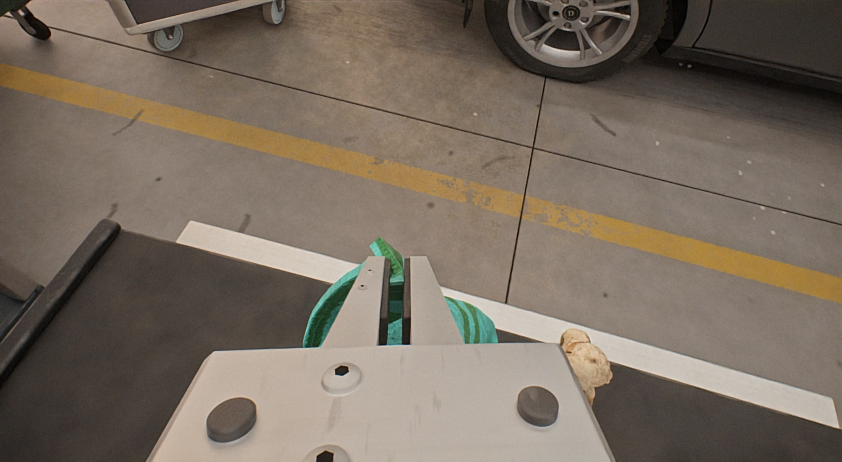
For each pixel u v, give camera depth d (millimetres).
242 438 66
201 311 410
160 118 1720
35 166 1565
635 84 2062
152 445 353
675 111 1987
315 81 1896
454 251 1520
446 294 479
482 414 72
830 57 1699
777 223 1705
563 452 67
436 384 77
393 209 1589
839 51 1674
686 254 1596
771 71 1813
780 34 1671
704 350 1415
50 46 1871
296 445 65
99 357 383
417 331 123
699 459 380
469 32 2163
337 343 117
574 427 71
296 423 68
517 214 1623
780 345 1447
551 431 70
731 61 1809
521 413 71
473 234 1562
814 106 2081
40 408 361
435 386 76
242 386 74
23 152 1591
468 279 1470
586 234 1603
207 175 1601
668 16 2373
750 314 1495
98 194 1527
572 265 1531
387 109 1846
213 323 405
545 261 1530
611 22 1977
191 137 1684
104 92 1765
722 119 1984
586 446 68
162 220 1494
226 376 76
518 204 1647
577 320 1429
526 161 1760
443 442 67
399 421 70
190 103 1772
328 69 1942
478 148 1775
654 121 1942
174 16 1736
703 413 400
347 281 241
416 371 79
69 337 390
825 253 1651
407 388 76
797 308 1522
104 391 370
